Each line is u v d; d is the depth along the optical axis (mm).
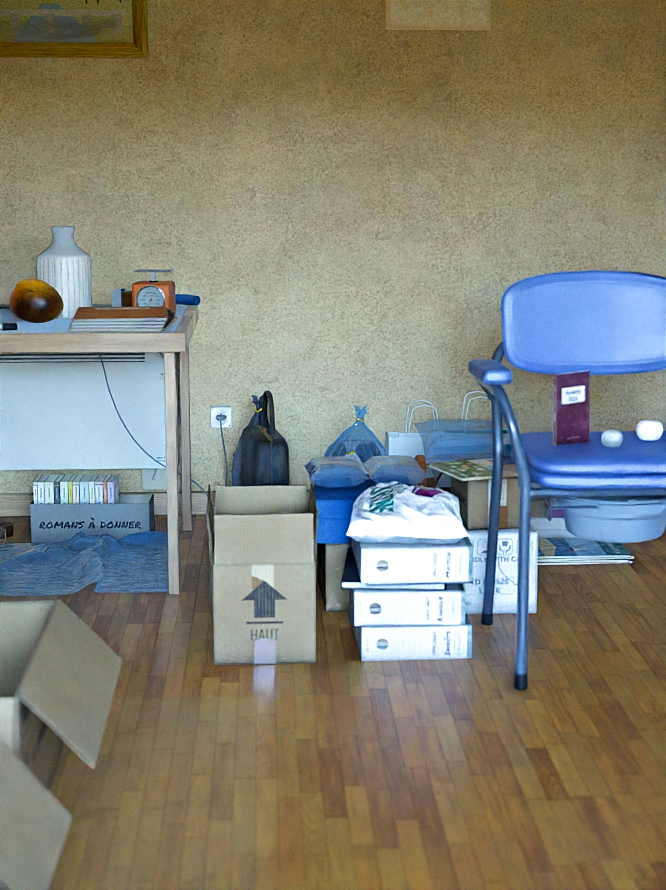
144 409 4856
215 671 3493
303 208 4866
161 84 4777
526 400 5011
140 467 4888
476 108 4837
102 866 2534
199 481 5006
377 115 4826
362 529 3556
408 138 4843
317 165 4845
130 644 3686
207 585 4193
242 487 3784
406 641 3566
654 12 4812
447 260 4917
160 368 4836
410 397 4990
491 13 4788
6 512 4979
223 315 4914
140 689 3375
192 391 4952
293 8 4756
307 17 4763
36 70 4752
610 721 3185
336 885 2468
